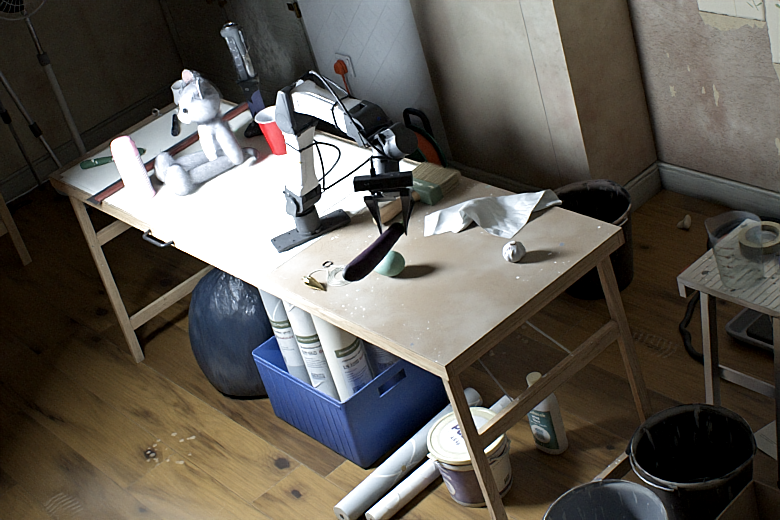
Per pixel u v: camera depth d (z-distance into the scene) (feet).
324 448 12.689
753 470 10.982
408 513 11.644
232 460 12.909
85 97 19.662
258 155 12.593
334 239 11.046
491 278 9.960
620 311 10.417
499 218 10.566
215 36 19.127
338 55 16.755
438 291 10.003
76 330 15.719
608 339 10.394
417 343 9.525
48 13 19.018
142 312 14.633
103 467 13.363
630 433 11.739
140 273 16.447
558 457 11.729
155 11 20.060
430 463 11.867
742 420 10.361
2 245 18.100
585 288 13.443
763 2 12.581
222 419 13.502
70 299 16.372
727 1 12.904
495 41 14.277
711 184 14.261
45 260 17.403
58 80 19.339
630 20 14.039
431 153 15.596
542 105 14.217
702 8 13.192
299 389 12.456
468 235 10.546
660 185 14.850
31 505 13.160
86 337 15.528
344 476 12.276
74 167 13.627
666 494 10.109
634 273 13.706
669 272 13.561
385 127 9.775
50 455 13.773
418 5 15.002
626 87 14.236
